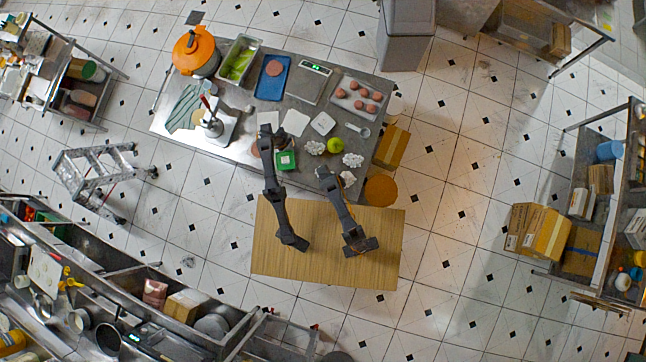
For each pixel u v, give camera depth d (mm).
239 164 2604
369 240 1640
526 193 2423
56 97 2387
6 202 2512
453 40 2599
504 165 2461
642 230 1372
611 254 1479
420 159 2513
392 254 1635
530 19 2332
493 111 2512
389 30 1949
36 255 1705
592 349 2214
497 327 2325
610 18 1623
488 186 2453
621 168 2369
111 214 2403
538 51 2298
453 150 2502
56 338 1574
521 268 2363
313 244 1666
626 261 1464
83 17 2945
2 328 1143
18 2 3147
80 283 1674
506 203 2428
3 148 2860
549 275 2081
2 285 1675
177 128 1741
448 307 2377
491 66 2553
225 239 2549
